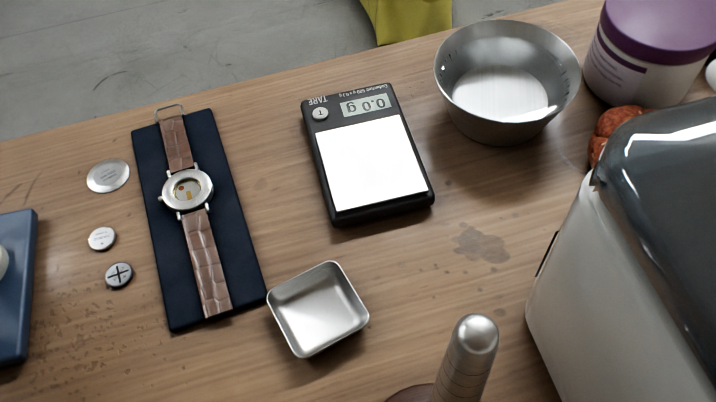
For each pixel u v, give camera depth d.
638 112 0.449
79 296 0.423
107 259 0.439
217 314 0.401
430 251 0.430
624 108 0.450
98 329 0.409
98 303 0.419
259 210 0.456
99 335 0.406
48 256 0.442
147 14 1.980
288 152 0.486
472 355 0.171
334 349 0.393
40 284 0.430
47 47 1.913
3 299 0.408
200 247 0.429
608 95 0.487
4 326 0.397
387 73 0.530
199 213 0.443
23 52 1.905
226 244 0.434
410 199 0.436
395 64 0.536
